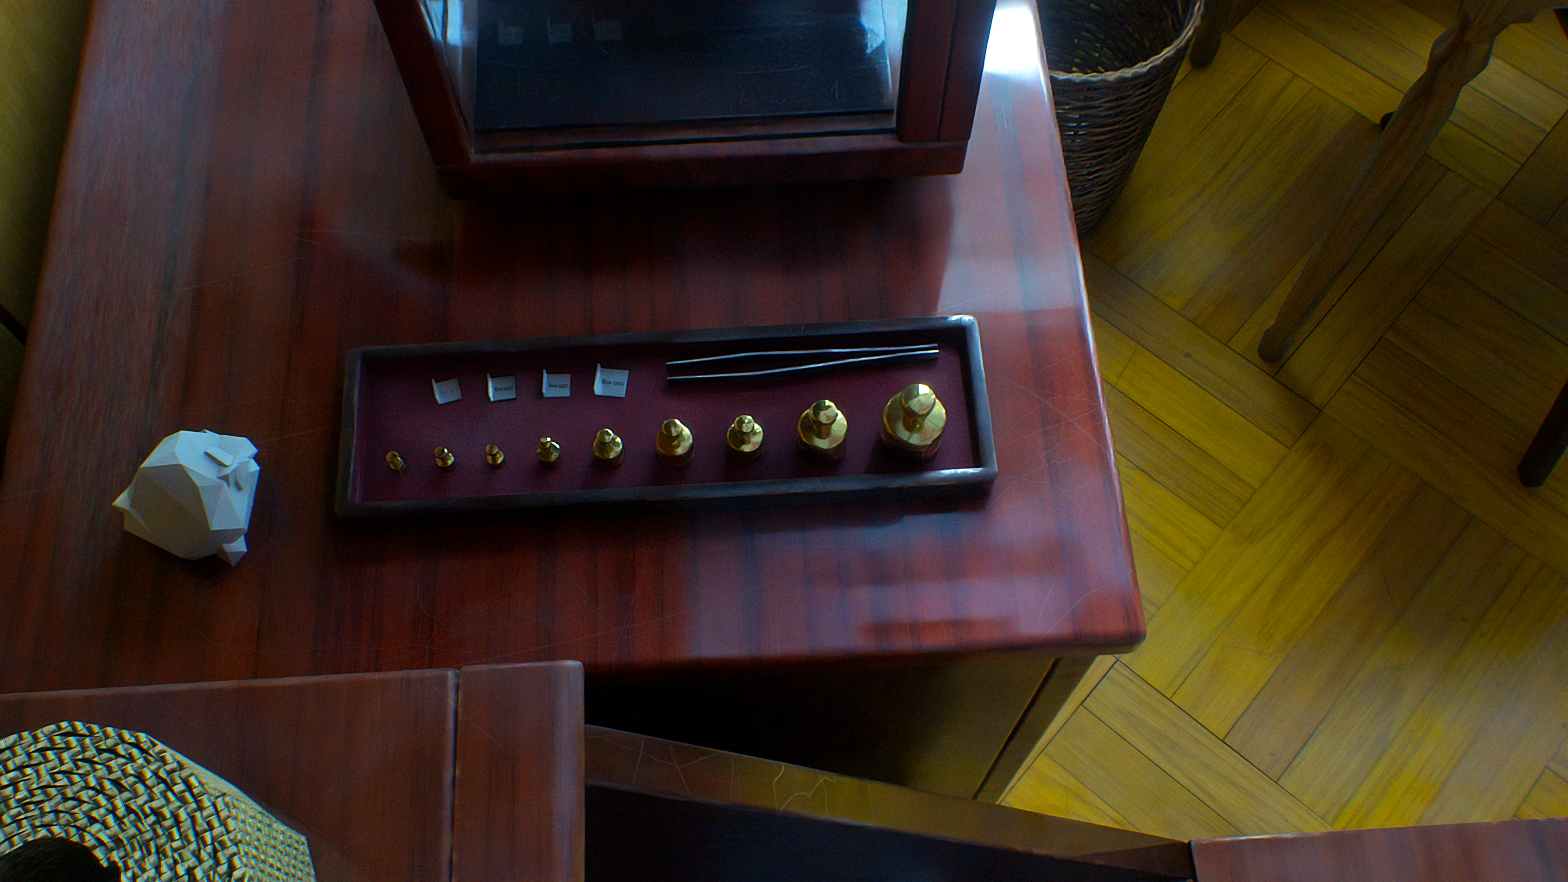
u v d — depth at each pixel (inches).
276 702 13.23
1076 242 23.82
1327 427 61.78
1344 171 67.50
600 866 19.82
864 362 22.33
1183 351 63.39
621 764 15.35
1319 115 68.90
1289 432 61.68
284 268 23.59
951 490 21.51
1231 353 63.34
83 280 23.50
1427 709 56.50
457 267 23.59
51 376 22.74
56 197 24.24
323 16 25.87
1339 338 63.66
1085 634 20.90
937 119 22.17
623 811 16.36
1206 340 63.63
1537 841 25.09
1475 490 60.51
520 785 12.90
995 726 25.86
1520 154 67.90
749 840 18.63
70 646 20.84
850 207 24.08
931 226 23.92
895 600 21.11
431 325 23.12
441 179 22.81
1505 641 57.68
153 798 10.87
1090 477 21.95
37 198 25.69
